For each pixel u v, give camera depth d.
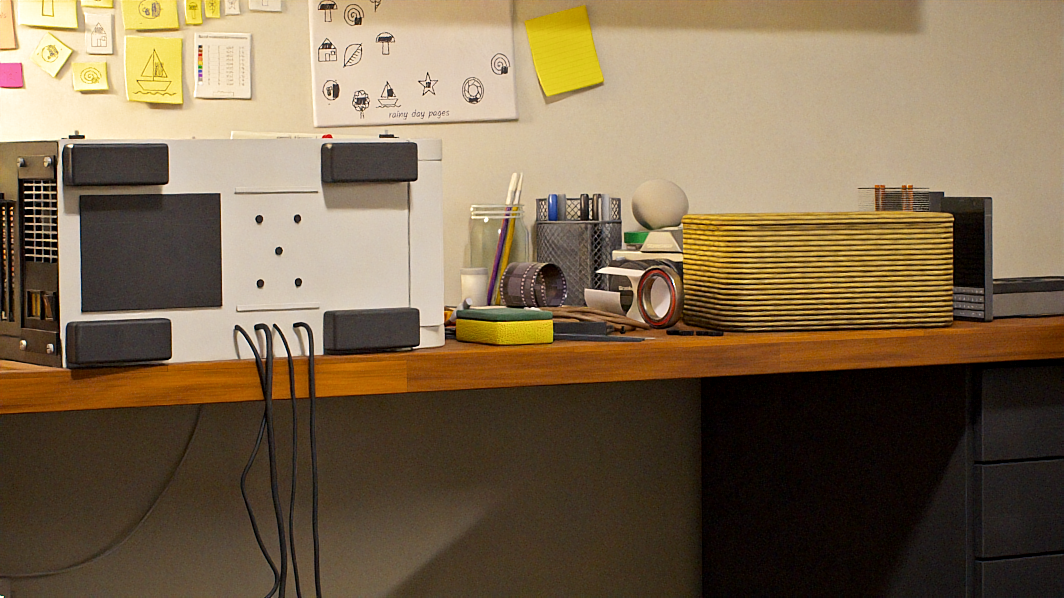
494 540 3.332
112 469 3.098
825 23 3.530
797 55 3.512
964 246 2.951
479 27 3.294
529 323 2.632
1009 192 3.681
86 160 2.365
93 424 3.086
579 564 3.389
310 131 3.197
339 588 3.237
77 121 3.063
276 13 3.171
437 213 2.596
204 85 3.129
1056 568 2.956
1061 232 3.725
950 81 3.627
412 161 2.545
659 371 2.659
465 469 3.310
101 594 3.098
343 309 2.539
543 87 3.329
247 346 2.485
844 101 3.549
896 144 3.590
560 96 3.351
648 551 3.436
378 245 2.557
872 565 3.079
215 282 2.462
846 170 3.555
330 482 3.226
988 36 3.654
